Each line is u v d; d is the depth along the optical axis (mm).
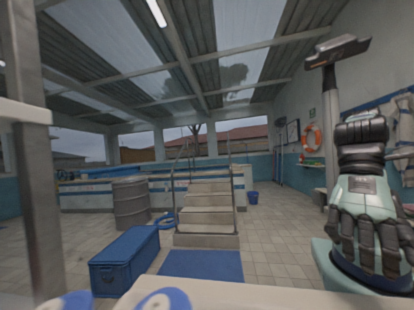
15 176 3358
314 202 2565
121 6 1662
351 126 274
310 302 242
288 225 1907
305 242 1528
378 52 1495
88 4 1588
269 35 2188
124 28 1918
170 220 2299
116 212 2157
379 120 246
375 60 1530
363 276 326
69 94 3399
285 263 1265
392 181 1460
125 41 2127
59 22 1754
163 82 3214
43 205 214
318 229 1753
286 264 1253
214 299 235
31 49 214
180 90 3690
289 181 4011
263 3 1723
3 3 196
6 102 183
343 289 335
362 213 210
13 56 197
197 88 3019
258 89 3978
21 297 260
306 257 1315
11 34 196
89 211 3138
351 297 244
